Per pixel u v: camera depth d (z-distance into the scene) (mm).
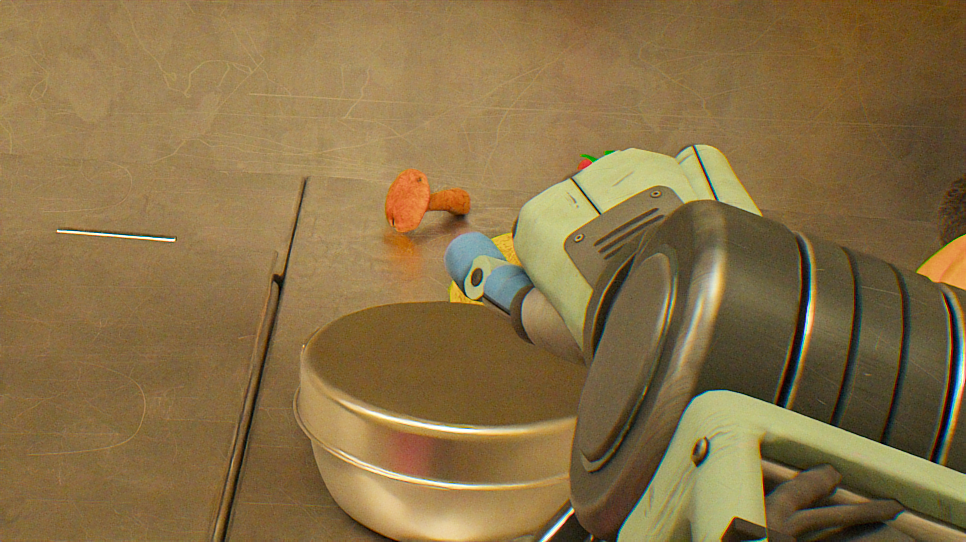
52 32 1465
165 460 1055
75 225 1372
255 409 1140
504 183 1451
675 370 456
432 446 967
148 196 1423
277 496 1050
